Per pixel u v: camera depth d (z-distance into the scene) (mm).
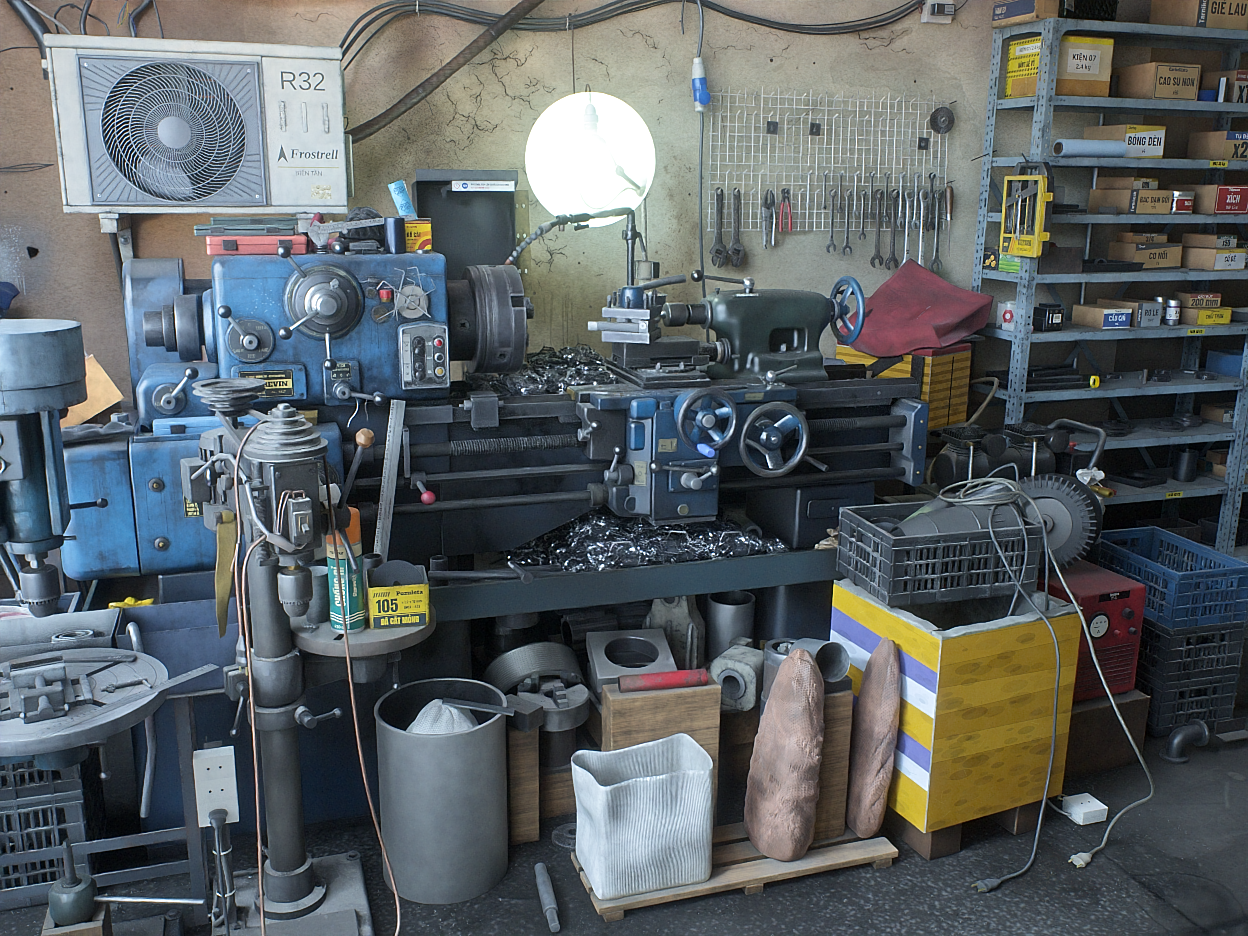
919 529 2513
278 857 2219
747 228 3675
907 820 2565
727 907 2345
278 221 2408
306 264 2342
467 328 2587
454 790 2287
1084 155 3657
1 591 3229
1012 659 2449
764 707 2646
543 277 3503
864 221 3800
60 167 2699
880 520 2643
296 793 2205
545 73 3359
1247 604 3054
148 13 3002
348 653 2048
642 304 2671
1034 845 2541
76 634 2181
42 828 2284
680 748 2471
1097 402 4283
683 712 2540
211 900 2351
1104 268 3788
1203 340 4371
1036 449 3356
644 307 2636
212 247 2325
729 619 2888
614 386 2670
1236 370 4145
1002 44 3804
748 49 3535
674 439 2588
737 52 3526
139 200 2763
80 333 1769
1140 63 3989
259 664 2102
